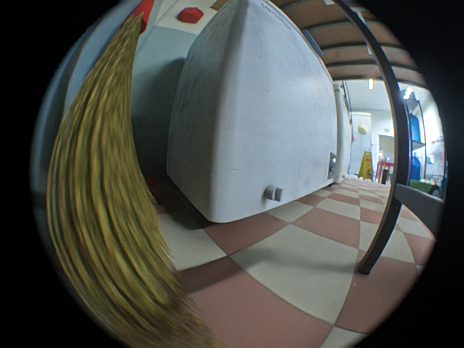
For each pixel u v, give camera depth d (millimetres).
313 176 416
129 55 64
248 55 168
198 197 227
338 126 732
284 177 283
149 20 200
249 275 149
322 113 430
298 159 316
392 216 80
